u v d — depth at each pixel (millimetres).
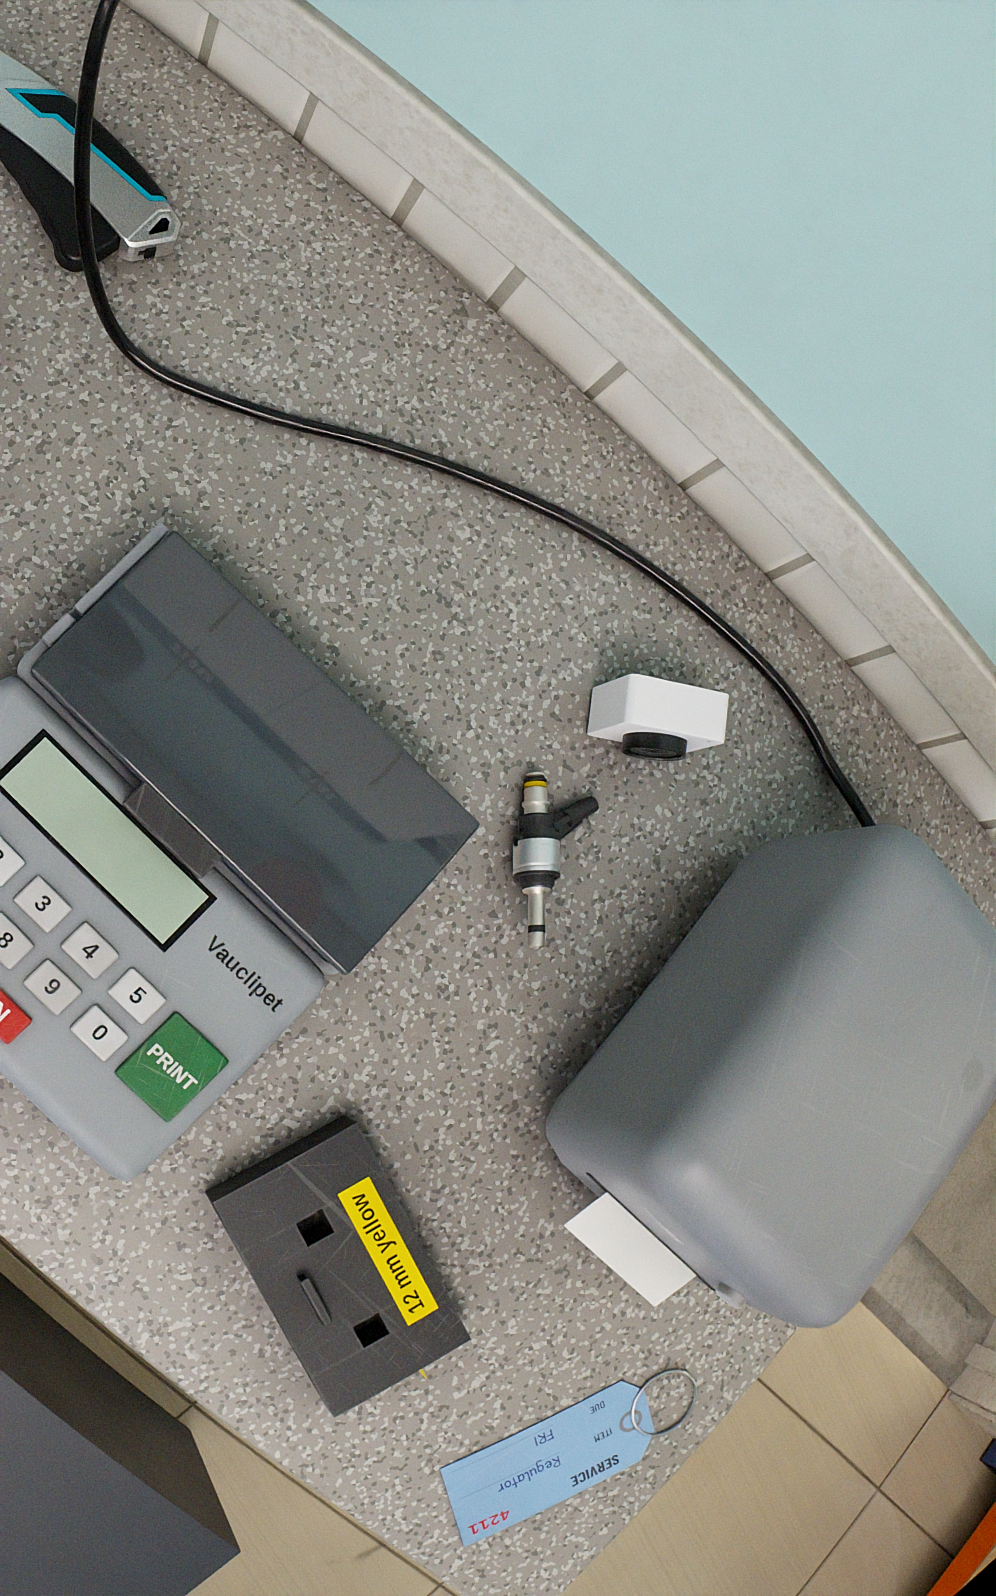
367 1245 435
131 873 452
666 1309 438
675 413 512
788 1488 1118
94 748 472
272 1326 442
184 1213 457
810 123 357
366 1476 419
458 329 568
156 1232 455
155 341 563
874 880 374
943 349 368
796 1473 1123
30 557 534
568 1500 410
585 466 550
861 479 447
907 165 333
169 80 604
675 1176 347
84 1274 449
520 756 512
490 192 510
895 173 339
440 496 545
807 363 433
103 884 451
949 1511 1094
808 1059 352
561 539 540
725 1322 434
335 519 541
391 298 572
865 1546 1087
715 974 416
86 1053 434
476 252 560
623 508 544
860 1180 337
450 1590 1100
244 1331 442
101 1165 426
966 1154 1243
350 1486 418
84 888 451
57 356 561
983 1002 354
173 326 566
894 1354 1165
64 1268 450
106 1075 432
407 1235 436
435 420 555
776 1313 340
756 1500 1115
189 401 555
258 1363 437
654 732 482
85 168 478
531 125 470
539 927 472
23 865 453
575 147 459
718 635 528
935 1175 337
